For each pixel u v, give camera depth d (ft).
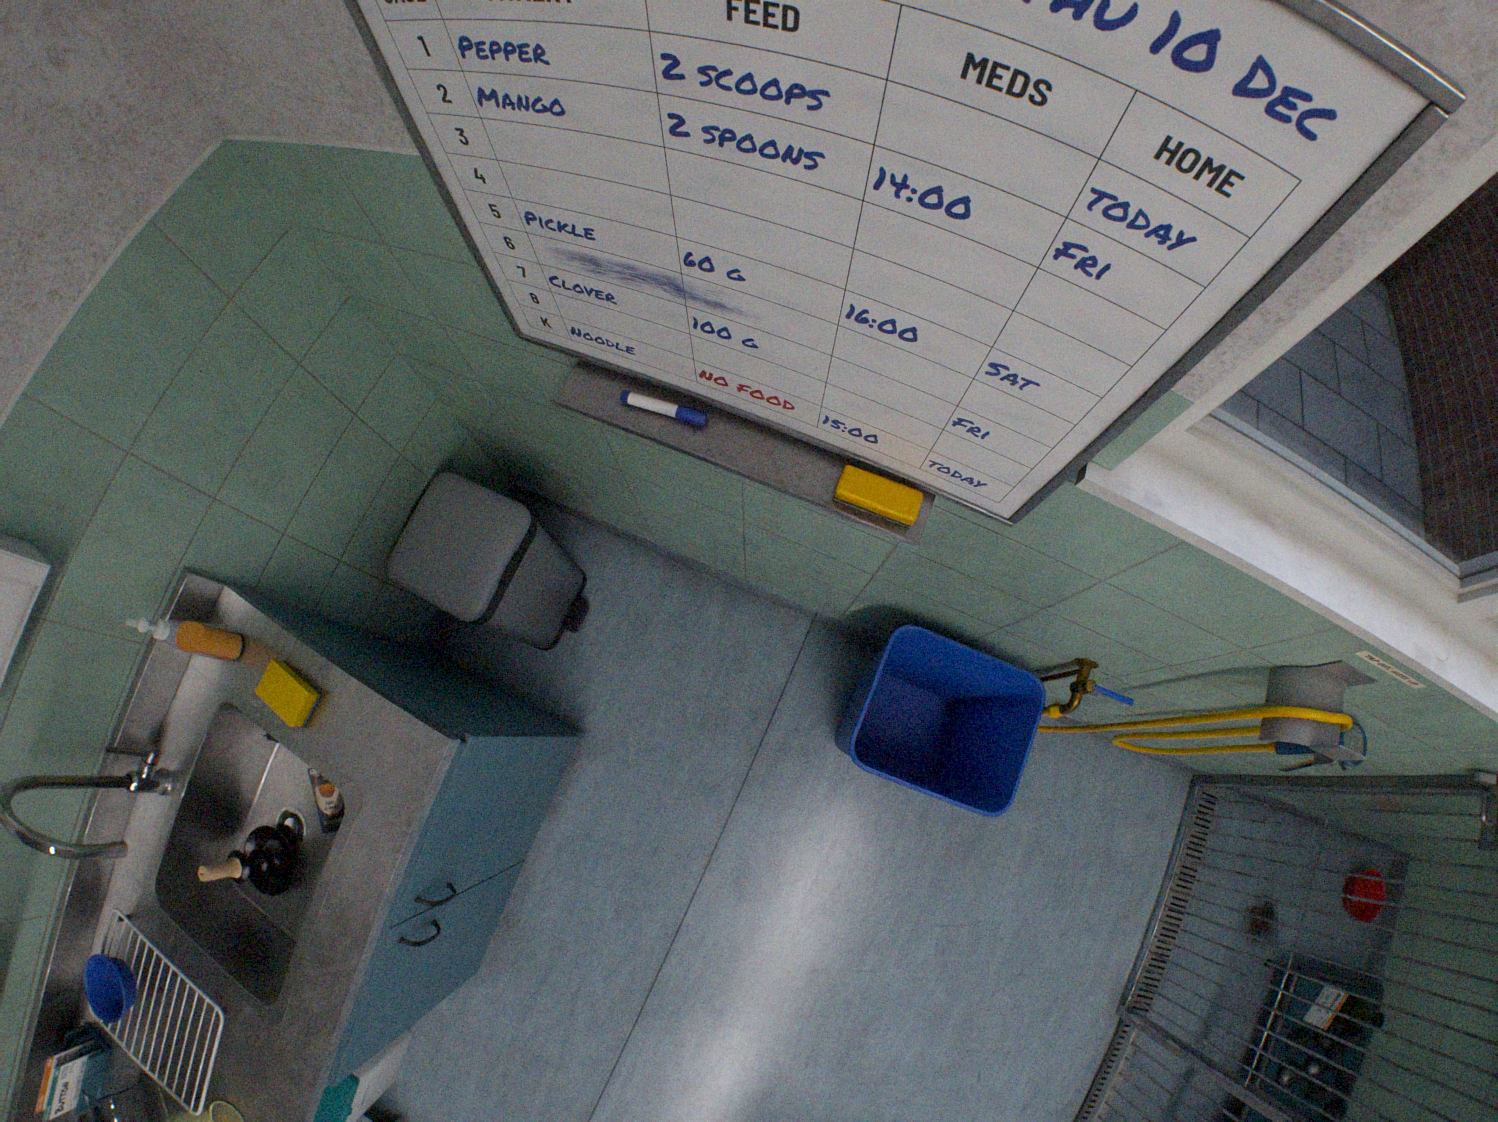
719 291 1.850
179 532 2.484
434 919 3.228
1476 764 2.233
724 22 0.961
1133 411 1.505
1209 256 0.987
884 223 1.336
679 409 2.561
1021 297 1.362
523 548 4.276
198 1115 1.836
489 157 1.567
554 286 2.171
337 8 1.118
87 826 2.093
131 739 2.357
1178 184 0.889
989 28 0.792
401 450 4.172
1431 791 2.607
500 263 2.139
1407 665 1.756
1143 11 0.640
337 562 3.902
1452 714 1.970
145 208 1.640
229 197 2.012
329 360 3.140
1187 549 2.062
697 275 1.812
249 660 2.725
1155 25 0.651
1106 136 0.881
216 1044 1.974
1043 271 1.255
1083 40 0.736
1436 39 0.428
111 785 2.084
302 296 2.732
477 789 3.320
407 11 1.072
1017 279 1.315
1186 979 4.761
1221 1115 4.196
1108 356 1.393
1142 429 1.628
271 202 2.250
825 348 1.917
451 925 3.551
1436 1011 3.461
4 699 1.602
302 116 1.609
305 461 3.270
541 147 1.470
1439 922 3.963
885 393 2.011
